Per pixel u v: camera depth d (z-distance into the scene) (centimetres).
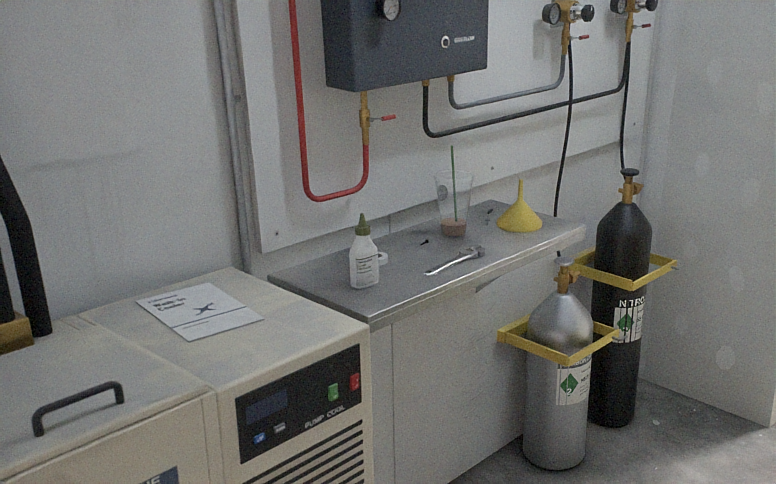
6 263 158.7
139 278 177.9
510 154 253.9
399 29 195.9
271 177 192.4
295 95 191.4
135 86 166.8
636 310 293.9
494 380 283.2
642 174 316.2
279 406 149.9
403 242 221.7
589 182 293.7
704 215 305.3
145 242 176.7
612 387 304.0
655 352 335.5
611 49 278.1
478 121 239.2
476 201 251.2
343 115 202.8
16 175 155.9
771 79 277.5
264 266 200.1
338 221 210.4
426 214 236.5
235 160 184.7
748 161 289.6
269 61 184.3
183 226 181.9
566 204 286.9
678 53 294.4
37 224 160.6
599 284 293.0
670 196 311.6
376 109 210.0
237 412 143.6
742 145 289.4
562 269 268.0
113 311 165.6
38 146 157.2
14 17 149.5
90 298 171.6
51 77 155.8
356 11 185.7
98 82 161.7
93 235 168.5
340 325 161.4
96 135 163.9
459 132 230.8
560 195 282.8
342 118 202.8
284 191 196.0
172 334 157.4
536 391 277.8
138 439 131.6
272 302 170.2
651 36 297.8
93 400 134.0
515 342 273.5
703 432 309.8
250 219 193.7
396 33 195.6
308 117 195.5
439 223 235.3
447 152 233.1
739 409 319.4
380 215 220.5
